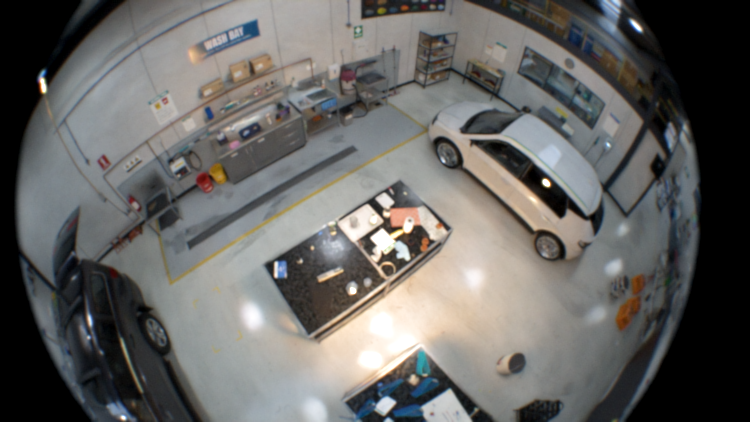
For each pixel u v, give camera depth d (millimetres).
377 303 3728
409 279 3933
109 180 3267
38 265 1512
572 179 3193
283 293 3010
